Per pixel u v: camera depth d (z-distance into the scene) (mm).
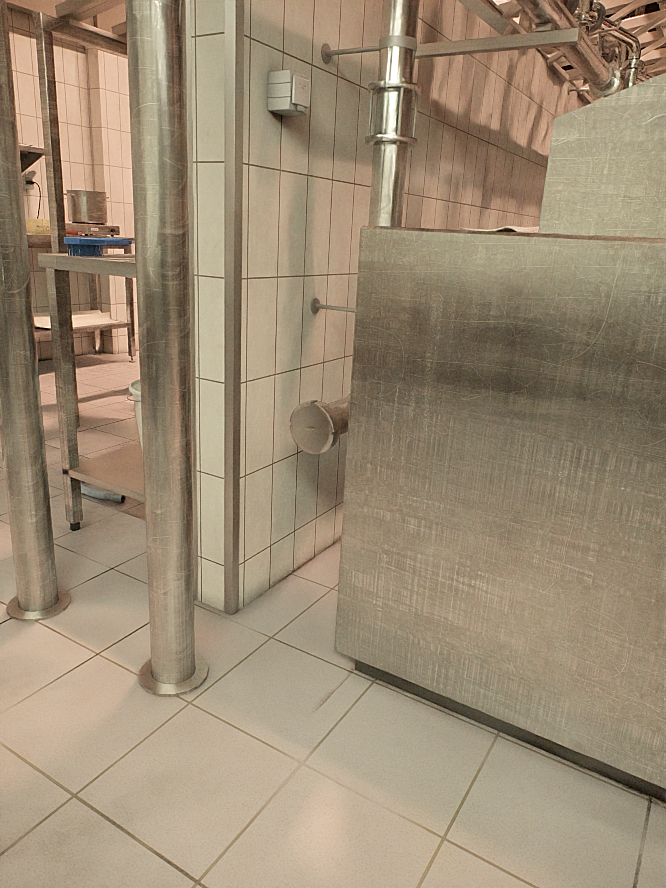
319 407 1512
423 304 1218
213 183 1466
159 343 1238
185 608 1434
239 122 1410
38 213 4345
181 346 1260
